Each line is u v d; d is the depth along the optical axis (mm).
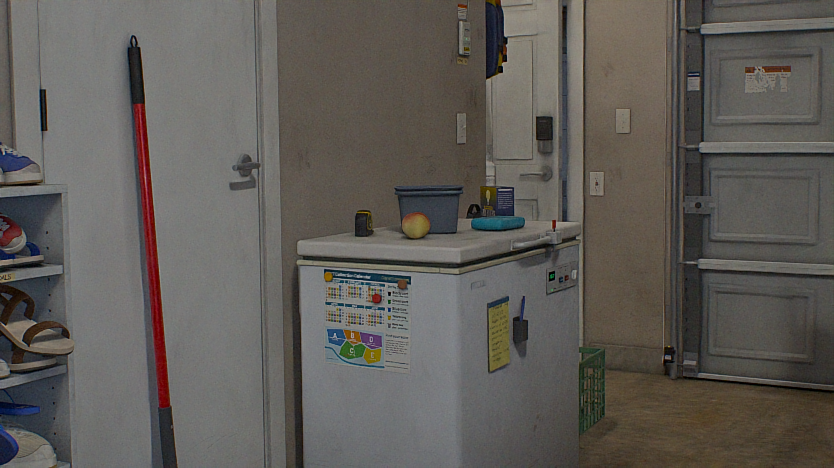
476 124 4669
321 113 3727
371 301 3352
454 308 3225
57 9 2764
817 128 5246
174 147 3134
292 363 3637
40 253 2444
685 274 5541
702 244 5541
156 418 3110
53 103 2764
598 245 5804
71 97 2812
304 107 3645
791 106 5292
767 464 4191
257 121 3442
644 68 5616
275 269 3522
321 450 3481
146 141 2974
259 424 3502
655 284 5679
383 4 4028
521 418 3606
